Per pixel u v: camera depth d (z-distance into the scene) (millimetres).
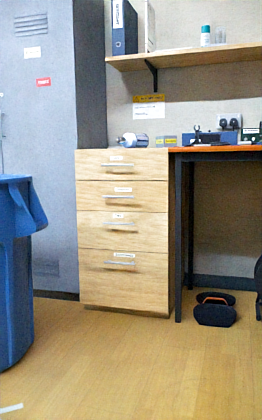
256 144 1652
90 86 2123
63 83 1950
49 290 2225
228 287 2332
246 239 2268
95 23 2167
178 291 1850
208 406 1248
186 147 1702
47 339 1728
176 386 1359
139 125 2359
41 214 1538
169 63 2130
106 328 1830
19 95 2037
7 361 1473
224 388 1343
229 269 2327
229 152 1685
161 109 2300
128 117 2372
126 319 1928
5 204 1373
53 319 1942
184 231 2351
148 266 1867
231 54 1961
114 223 1840
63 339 1726
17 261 1480
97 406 1257
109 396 1309
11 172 2126
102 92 2307
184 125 2275
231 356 1557
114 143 2426
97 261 1948
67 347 1652
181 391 1330
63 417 1206
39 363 1527
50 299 2219
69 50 1913
